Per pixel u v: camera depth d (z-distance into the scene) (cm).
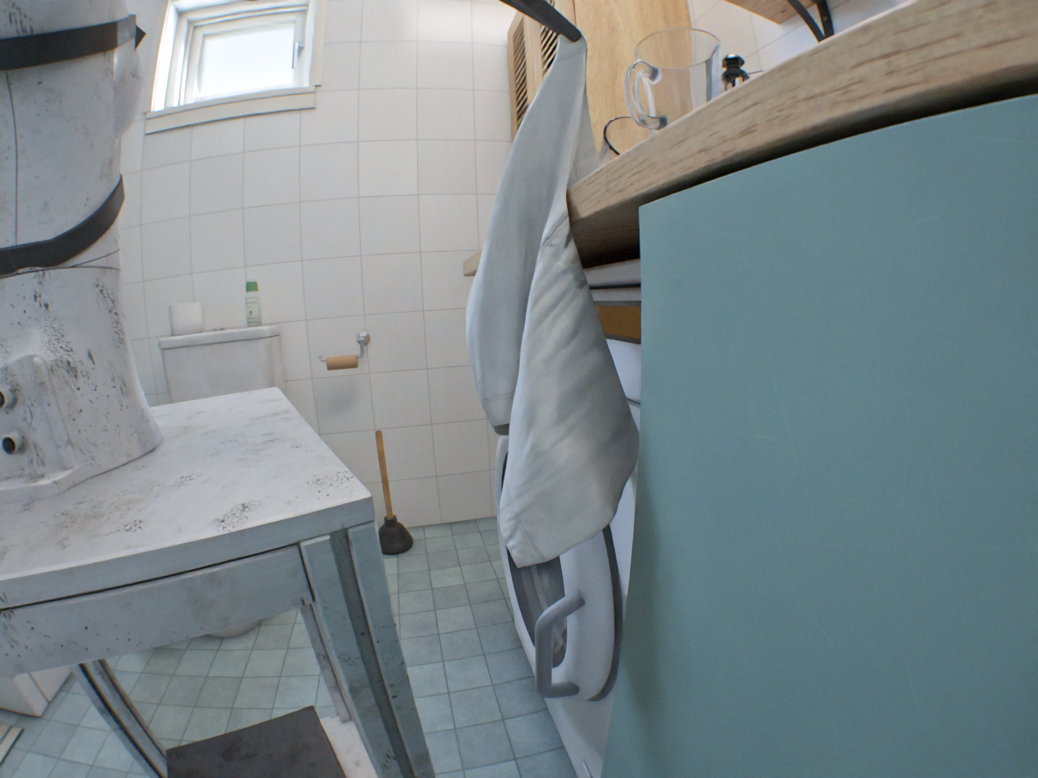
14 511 14.4
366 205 129.6
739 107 12.5
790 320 12.5
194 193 113.3
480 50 126.6
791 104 10.3
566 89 30.1
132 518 15.9
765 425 14.1
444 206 136.0
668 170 17.5
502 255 32.8
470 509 159.6
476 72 128.2
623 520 39.6
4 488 15.1
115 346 23.4
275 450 26.2
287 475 22.0
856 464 10.3
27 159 14.8
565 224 28.4
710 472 17.4
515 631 99.8
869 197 8.8
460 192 136.3
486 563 131.1
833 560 11.0
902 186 7.7
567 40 29.7
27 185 15.4
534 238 33.7
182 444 27.4
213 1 100.2
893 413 9.0
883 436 9.4
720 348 16.2
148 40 93.6
